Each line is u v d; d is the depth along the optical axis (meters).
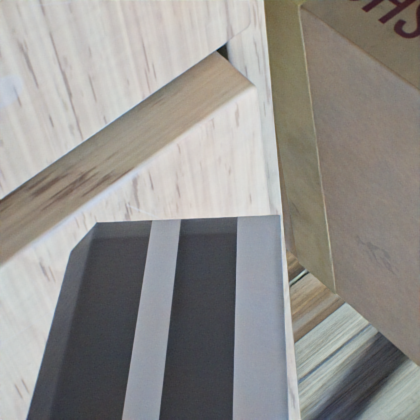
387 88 0.678
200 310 0.076
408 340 0.876
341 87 0.722
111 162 0.276
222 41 0.263
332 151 0.787
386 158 0.730
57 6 0.223
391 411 1.748
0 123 0.233
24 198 0.273
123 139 0.279
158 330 0.074
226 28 0.261
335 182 0.813
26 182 0.275
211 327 0.074
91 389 0.069
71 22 0.228
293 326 1.775
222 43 0.264
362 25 0.687
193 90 0.285
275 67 0.779
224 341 0.073
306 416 1.756
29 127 0.239
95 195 0.271
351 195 0.805
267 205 0.324
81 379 0.070
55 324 0.078
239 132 0.291
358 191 0.792
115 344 0.073
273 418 0.066
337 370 1.791
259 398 0.067
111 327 0.075
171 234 0.085
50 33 0.226
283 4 0.717
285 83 0.781
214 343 0.072
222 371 0.070
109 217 0.278
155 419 0.066
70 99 0.242
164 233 0.085
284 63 0.764
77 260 0.084
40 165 0.249
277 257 0.081
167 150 0.277
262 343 0.072
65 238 0.272
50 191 0.273
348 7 0.697
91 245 0.084
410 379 1.772
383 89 0.682
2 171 0.242
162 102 0.284
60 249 0.273
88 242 0.085
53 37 0.227
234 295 0.077
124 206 0.279
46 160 0.249
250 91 0.284
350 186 0.797
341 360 1.799
